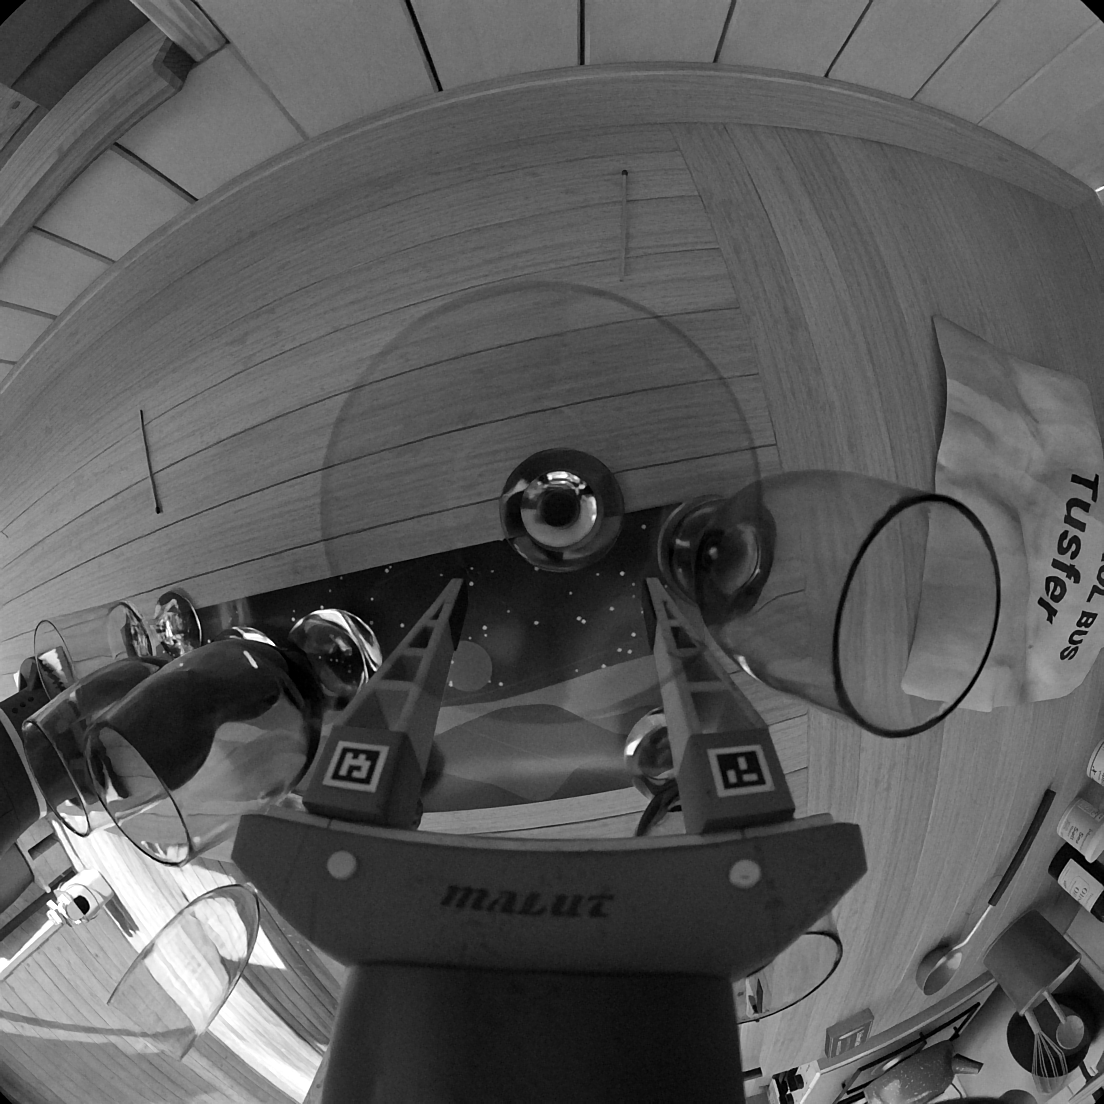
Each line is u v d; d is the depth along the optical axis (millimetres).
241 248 272
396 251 271
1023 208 225
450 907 63
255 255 273
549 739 302
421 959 54
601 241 265
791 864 66
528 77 195
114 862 1499
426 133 227
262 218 255
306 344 280
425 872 69
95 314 247
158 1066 1027
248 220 250
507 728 302
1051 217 219
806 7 114
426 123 216
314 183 241
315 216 268
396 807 88
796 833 72
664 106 228
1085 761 289
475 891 66
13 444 302
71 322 233
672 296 268
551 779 305
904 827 302
